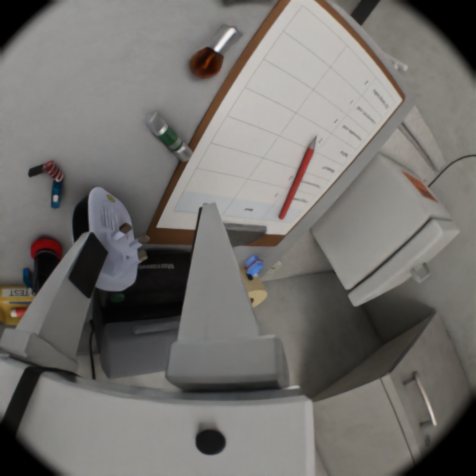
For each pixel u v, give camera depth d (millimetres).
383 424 341
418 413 322
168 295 318
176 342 65
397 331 800
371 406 373
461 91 538
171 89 175
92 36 115
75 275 111
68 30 103
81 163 193
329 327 771
